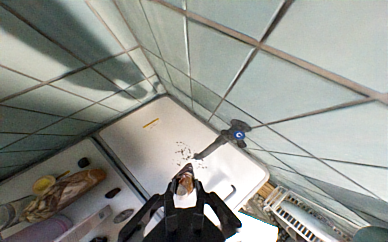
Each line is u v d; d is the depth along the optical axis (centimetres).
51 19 14.9
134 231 9.2
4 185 32.6
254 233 40.3
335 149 11.4
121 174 33.7
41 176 33.6
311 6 5.3
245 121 20.2
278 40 7.3
